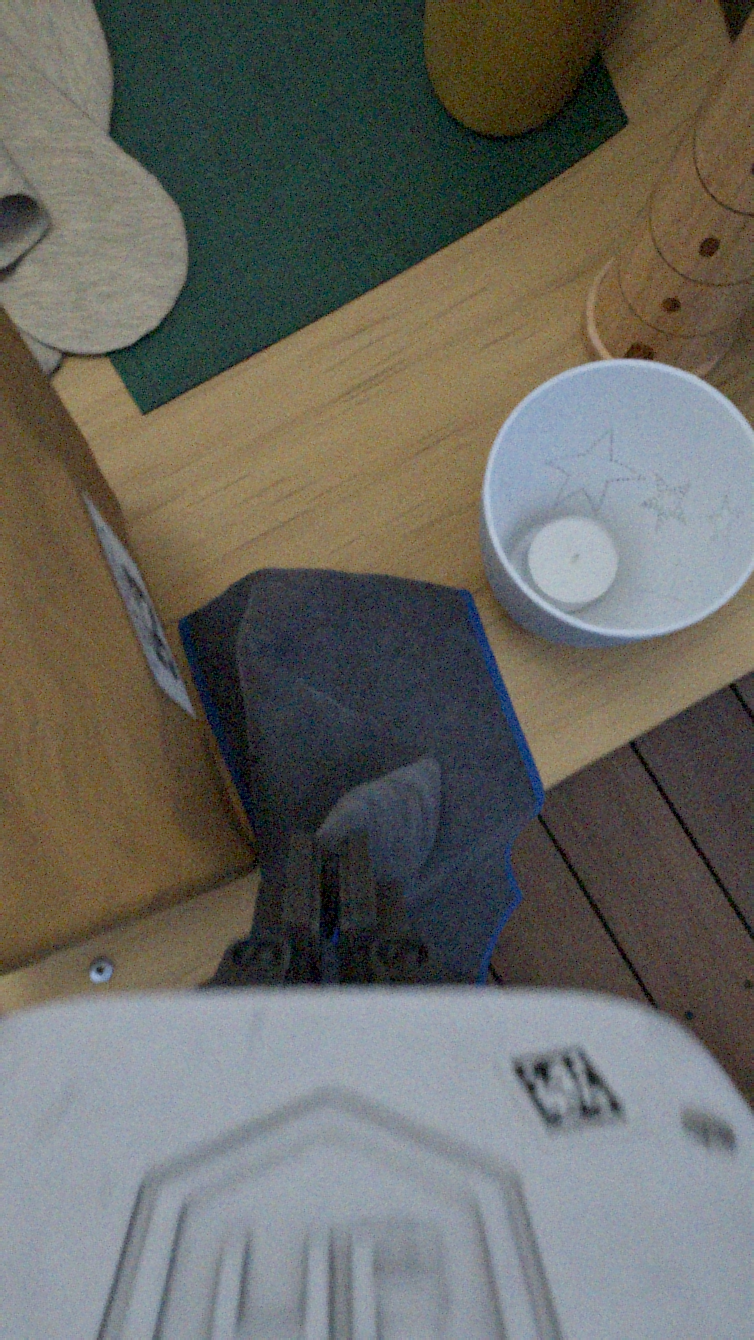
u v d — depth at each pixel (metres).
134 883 0.167
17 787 0.158
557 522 0.323
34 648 0.175
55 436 0.249
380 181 0.357
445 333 0.351
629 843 0.877
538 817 0.895
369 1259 0.067
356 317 0.352
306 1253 0.069
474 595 0.338
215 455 0.344
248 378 0.348
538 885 0.870
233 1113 0.082
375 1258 0.069
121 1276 0.067
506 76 0.337
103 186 0.350
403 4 0.364
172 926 0.321
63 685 0.177
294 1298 0.066
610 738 0.332
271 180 0.356
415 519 0.342
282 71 0.361
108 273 0.345
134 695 0.200
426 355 0.350
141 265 0.346
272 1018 0.096
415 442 0.346
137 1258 0.069
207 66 0.360
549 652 0.336
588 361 0.351
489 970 0.875
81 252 0.345
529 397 0.265
